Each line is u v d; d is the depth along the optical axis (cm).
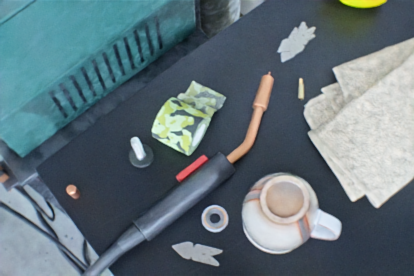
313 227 56.1
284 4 74.5
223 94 69.4
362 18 73.5
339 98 67.7
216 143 66.9
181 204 61.2
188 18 96.4
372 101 65.0
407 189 64.3
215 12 112.7
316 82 69.8
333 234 60.2
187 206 61.7
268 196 53.7
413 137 63.7
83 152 66.7
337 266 61.0
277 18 73.6
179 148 63.3
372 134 63.9
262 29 72.9
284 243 55.5
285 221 52.4
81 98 92.0
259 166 65.7
